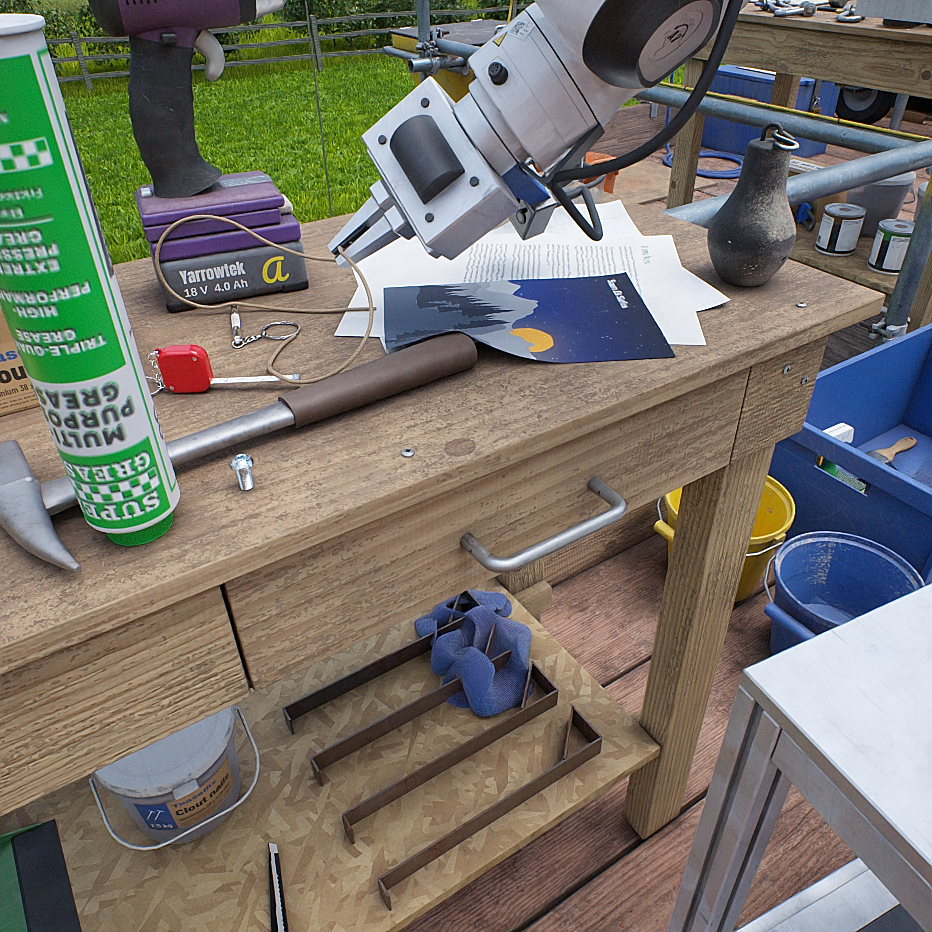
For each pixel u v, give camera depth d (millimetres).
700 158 3860
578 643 1384
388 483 448
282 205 629
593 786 923
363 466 462
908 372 1774
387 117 537
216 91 17918
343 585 480
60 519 428
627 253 721
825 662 539
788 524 1344
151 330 615
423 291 660
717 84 3839
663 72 455
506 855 870
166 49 556
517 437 484
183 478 456
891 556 1287
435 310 630
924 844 435
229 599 437
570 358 563
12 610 373
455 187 519
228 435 463
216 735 832
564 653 1086
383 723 972
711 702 1279
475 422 498
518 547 560
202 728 842
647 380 537
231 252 633
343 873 847
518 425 494
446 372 532
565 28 411
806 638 1185
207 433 462
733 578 835
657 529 1401
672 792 1061
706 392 594
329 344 589
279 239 641
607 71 427
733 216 626
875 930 761
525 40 478
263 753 968
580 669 1063
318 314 632
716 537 768
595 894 1037
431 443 480
